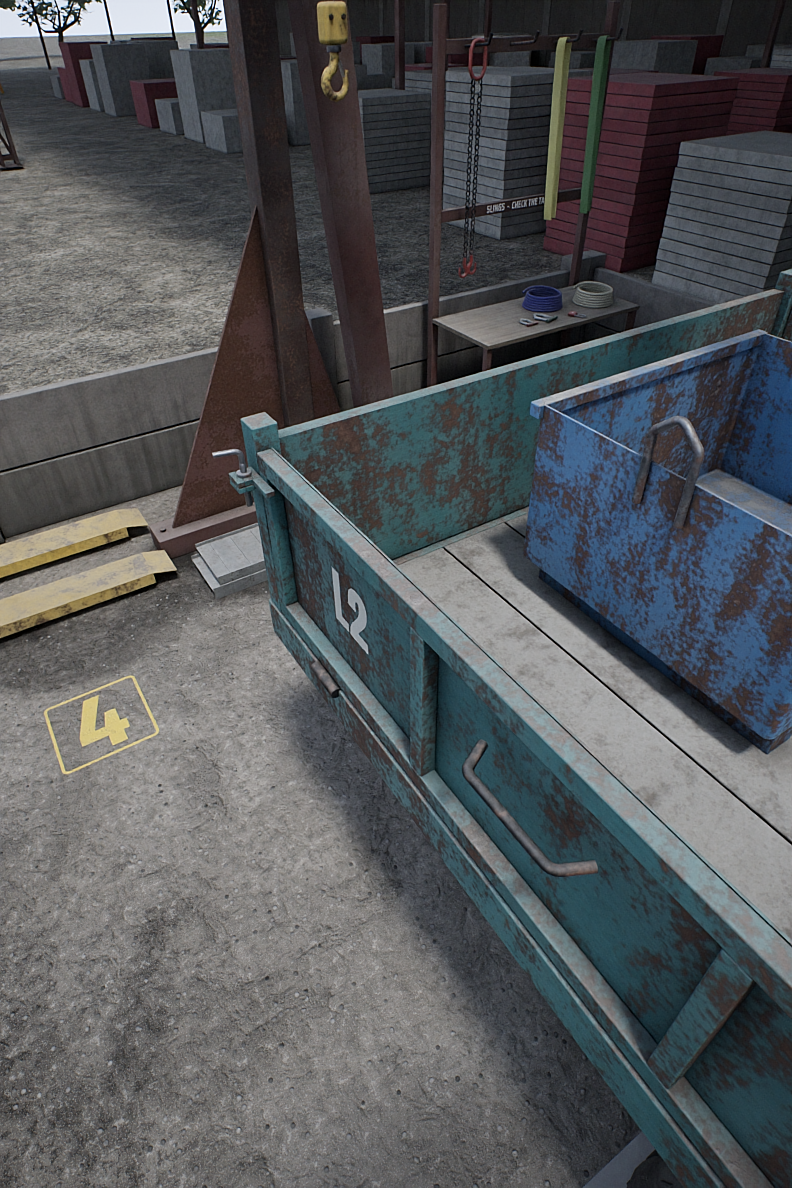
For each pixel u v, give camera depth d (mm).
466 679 782
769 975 525
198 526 2925
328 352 3379
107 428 3038
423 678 891
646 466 1019
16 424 2830
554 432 1176
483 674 752
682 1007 693
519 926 899
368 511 1384
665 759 1095
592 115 3253
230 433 2822
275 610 1391
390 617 977
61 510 3118
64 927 1740
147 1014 1585
